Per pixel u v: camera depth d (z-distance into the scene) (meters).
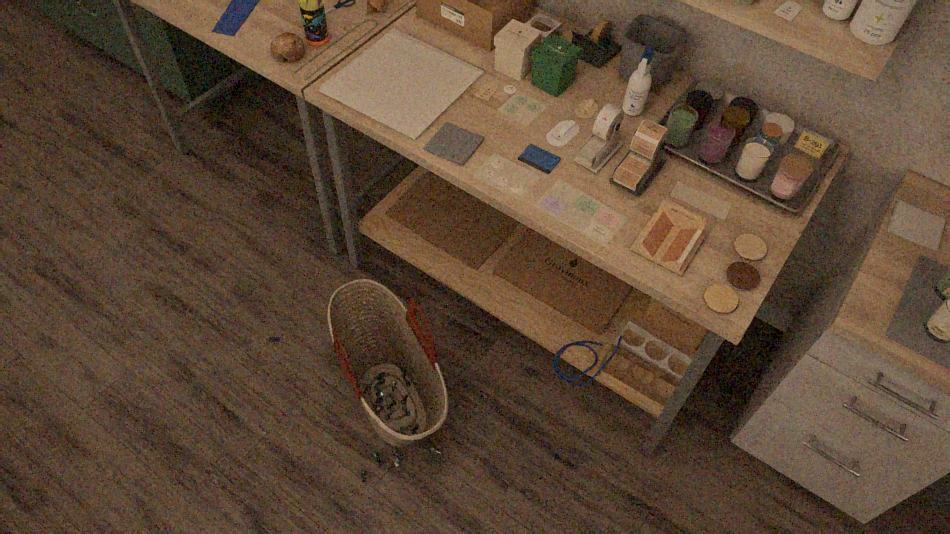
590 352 2.396
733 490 2.359
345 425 2.443
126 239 2.871
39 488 2.283
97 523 2.226
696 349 2.414
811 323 2.090
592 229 1.830
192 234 2.897
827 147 2.028
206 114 3.306
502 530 2.258
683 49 2.182
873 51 1.660
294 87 2.118
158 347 2.592
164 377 2.524
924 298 1.740
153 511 2.254
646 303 2.519
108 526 2.222
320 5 2.112
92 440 2.381
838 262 2.335
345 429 2.435
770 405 2.094
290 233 2.918
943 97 1.821
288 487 2.313
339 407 2.481
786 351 2.291
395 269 2.832
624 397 2.320
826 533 2.288
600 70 2.202
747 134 2.053
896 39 1.690
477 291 2.524
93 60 3.498
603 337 2.432
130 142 3.185
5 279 2.740
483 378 2.566
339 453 2.385
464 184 1.922
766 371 2.528
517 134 2.025
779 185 1.866
